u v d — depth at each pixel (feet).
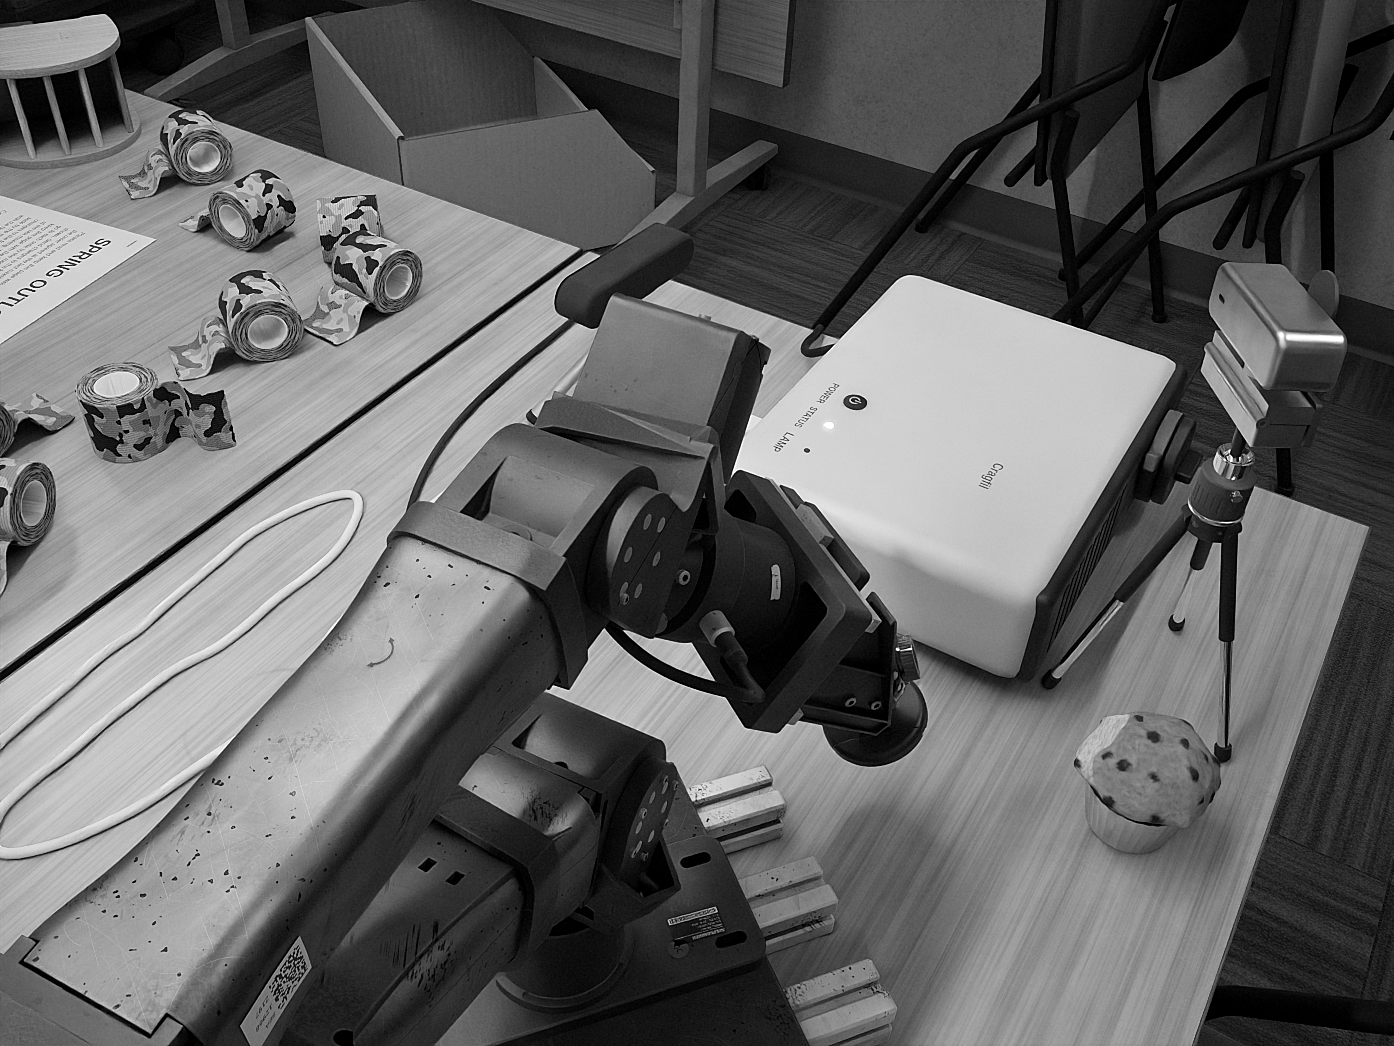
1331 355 2.106
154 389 3.147
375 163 8.343
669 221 8.359
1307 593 3.022
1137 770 2.337
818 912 2.259
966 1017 2.218
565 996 2.029
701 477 1.618
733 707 1.946
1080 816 2.534
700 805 2.411
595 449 1.541
